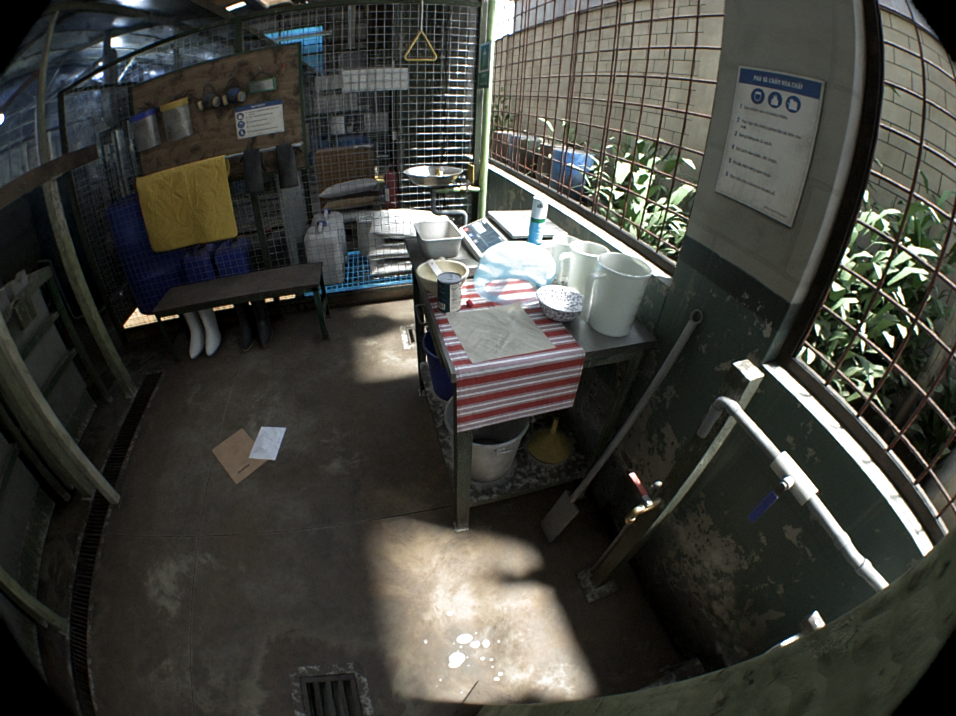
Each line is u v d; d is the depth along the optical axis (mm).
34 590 558
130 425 1593
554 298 1106
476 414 951
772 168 560
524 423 1298
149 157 1545
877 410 456
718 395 622
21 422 831
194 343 2108
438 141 3281
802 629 349
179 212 1740
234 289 2030
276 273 2206
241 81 1531
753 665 53
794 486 427
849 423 512
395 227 2510
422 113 3073
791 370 657
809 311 596
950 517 687
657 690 90
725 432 638
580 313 1022
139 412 1670
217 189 1761
